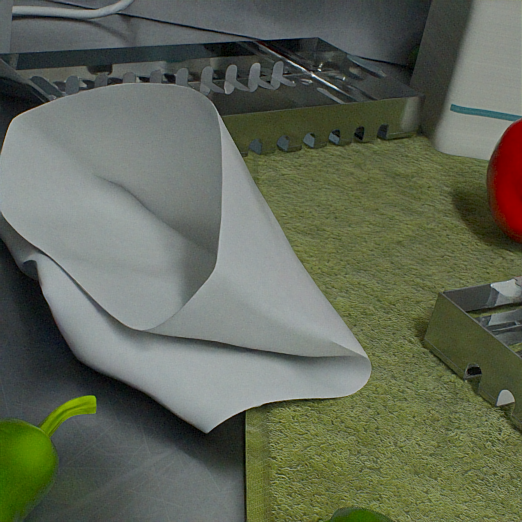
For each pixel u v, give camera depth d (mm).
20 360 398
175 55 668
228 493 356
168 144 455
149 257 455
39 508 333
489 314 467
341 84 719
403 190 599
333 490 361
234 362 389
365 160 627
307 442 381
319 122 615
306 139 632
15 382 386
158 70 707
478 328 424
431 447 393
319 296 407
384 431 396
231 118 574
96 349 385
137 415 383
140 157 475
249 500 348
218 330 372
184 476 359
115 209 499
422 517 357
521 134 533
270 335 380
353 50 816
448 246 546
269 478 360
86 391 389
